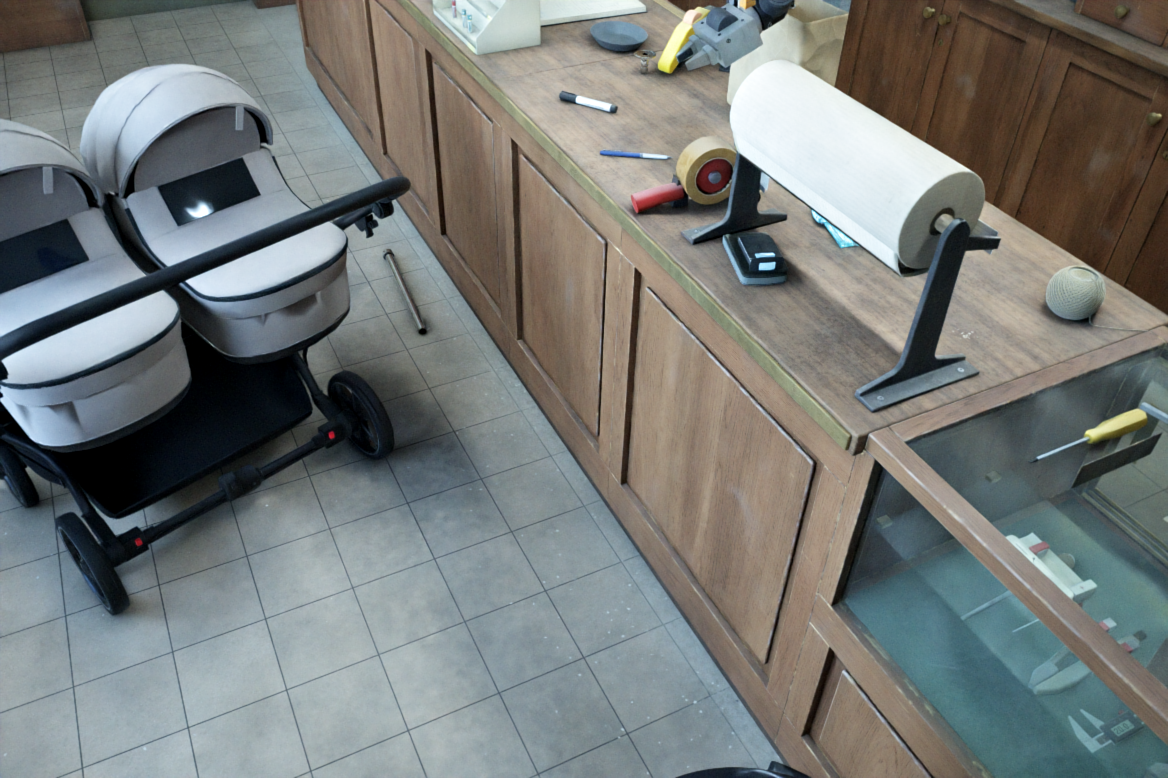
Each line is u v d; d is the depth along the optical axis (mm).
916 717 1416
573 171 1928
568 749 1954
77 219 1979
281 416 2544
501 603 2224
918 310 1328
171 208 2086
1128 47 2606
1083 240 2927
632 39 2415
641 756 1945
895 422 1351
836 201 1355
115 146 1966
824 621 1577
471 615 2197
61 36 4670
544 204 2208
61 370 1751
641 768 1926
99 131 2029
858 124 1342
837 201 1352
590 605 2225
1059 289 1521
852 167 1315
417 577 2276
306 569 2288
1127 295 1599
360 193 1762
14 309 1859
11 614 2175
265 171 2214
